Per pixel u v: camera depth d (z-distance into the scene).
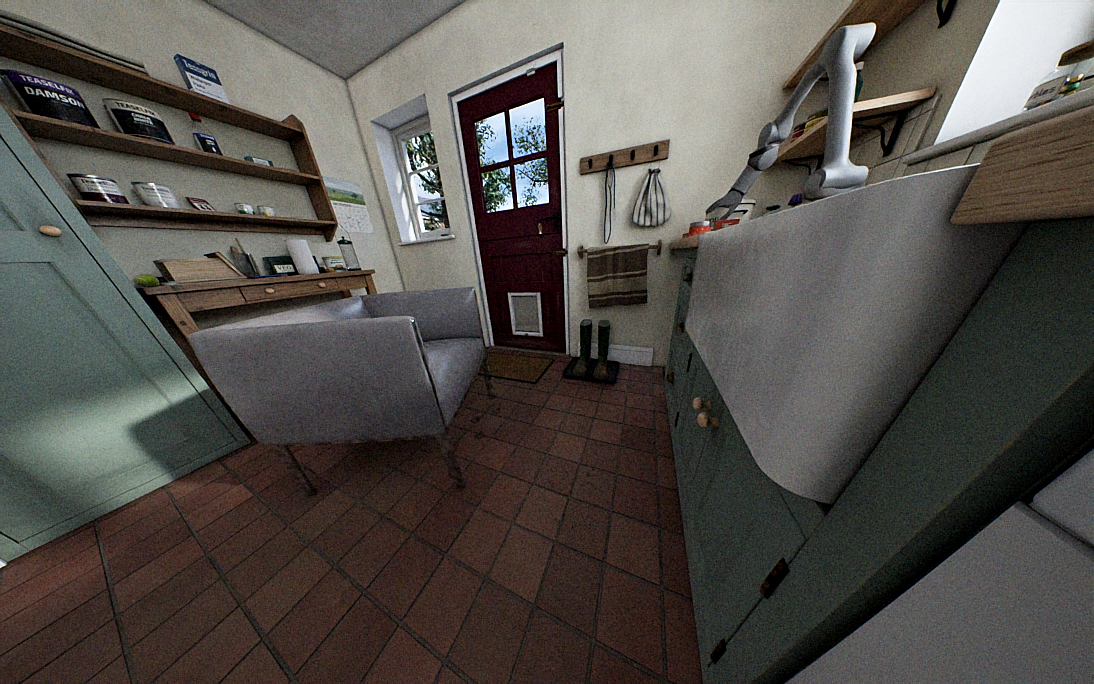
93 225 0.999
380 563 0.668
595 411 1.293
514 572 0.635
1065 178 0.080
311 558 0.685
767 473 0.229
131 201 1.082
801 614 0.209
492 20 1.309
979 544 0.114
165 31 1.107
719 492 0.429
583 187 1.477
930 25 0.620
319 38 1.460
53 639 0.532
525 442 1.104
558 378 1.667
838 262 0.161
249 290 1.195
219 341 0.604
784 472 0.213
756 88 1.035
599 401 1.381
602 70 1.217
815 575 0.200
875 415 0.161
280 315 0.805
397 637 0.526
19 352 0.692
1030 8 0.477
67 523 0.777
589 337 1.706
